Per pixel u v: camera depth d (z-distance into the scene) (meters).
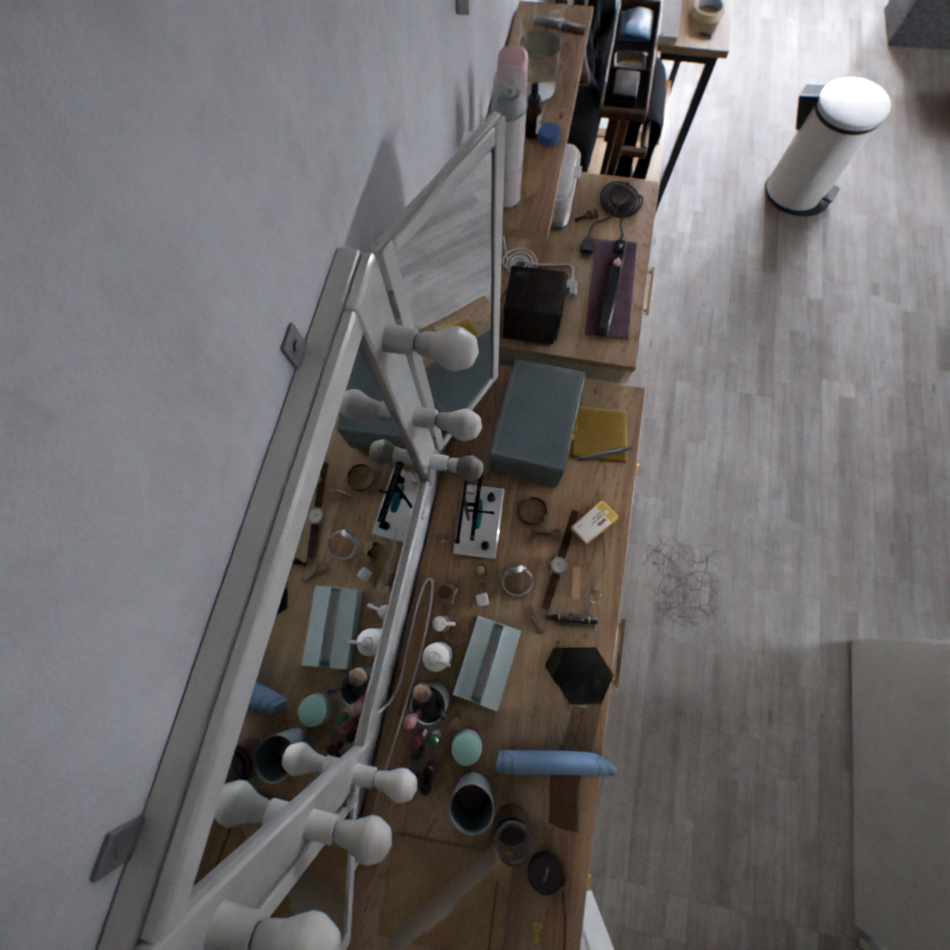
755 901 1.568
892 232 2.281
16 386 0.191
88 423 0.225
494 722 1.072
